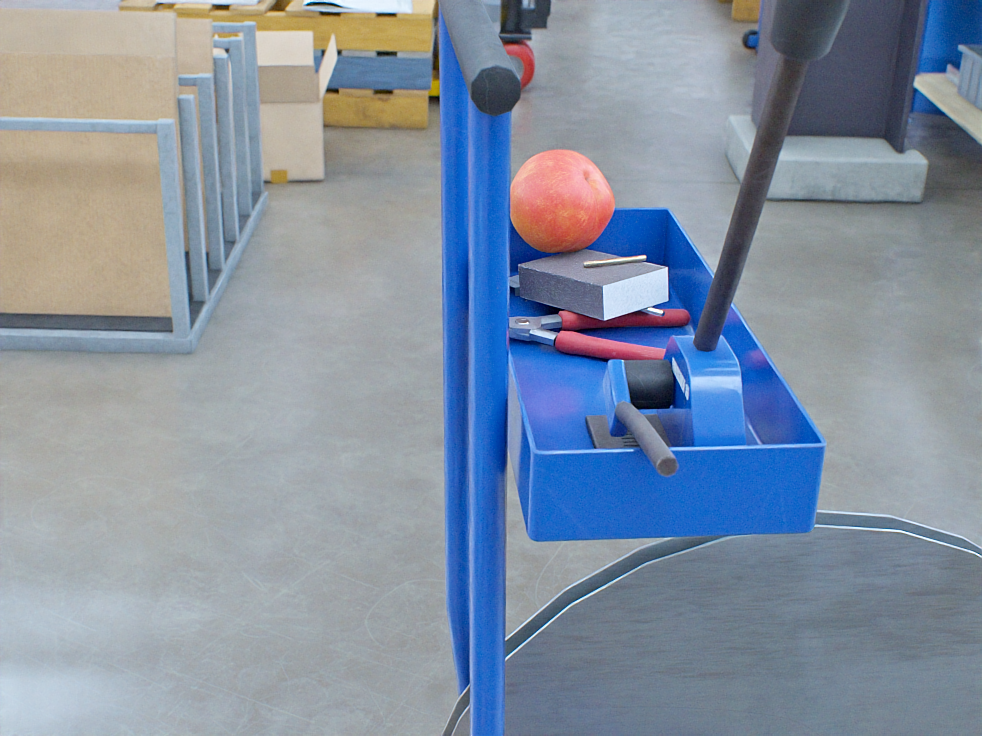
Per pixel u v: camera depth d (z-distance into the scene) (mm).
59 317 2898
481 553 859
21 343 2833
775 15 634
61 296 2901
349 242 3474
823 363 2871
